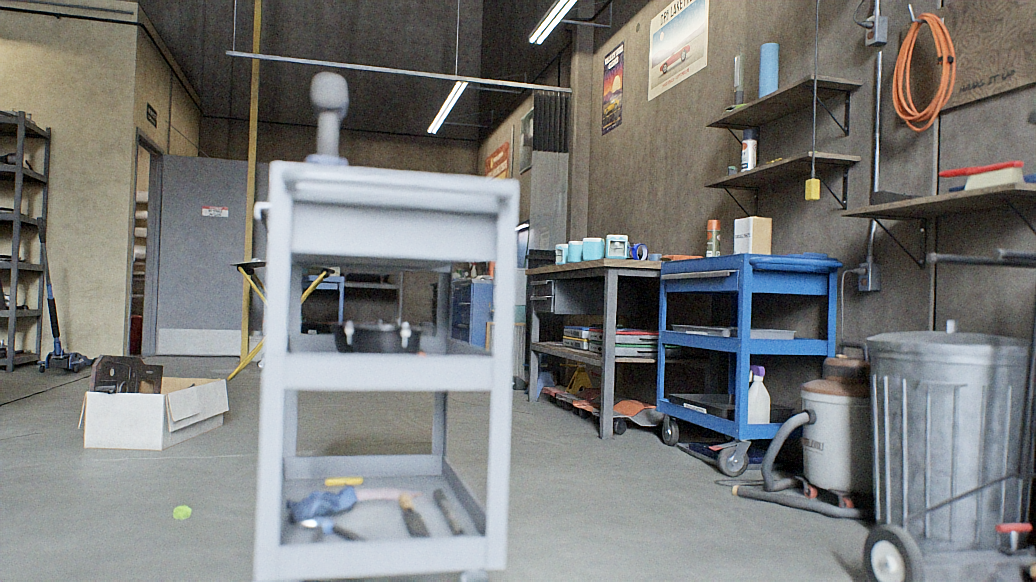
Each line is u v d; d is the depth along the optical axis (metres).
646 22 5.103
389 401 4.837
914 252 2.690
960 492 2.002
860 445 2.473
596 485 2.752
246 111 10.075
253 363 7.196
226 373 6.201
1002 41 2.347
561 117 6.176
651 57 4.996
